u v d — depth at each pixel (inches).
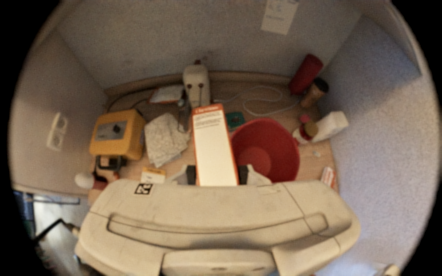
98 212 2.06
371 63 8.00
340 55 13.39
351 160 14.69
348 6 5.32
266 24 12.30
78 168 12.86
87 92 14.33
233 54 17.63
